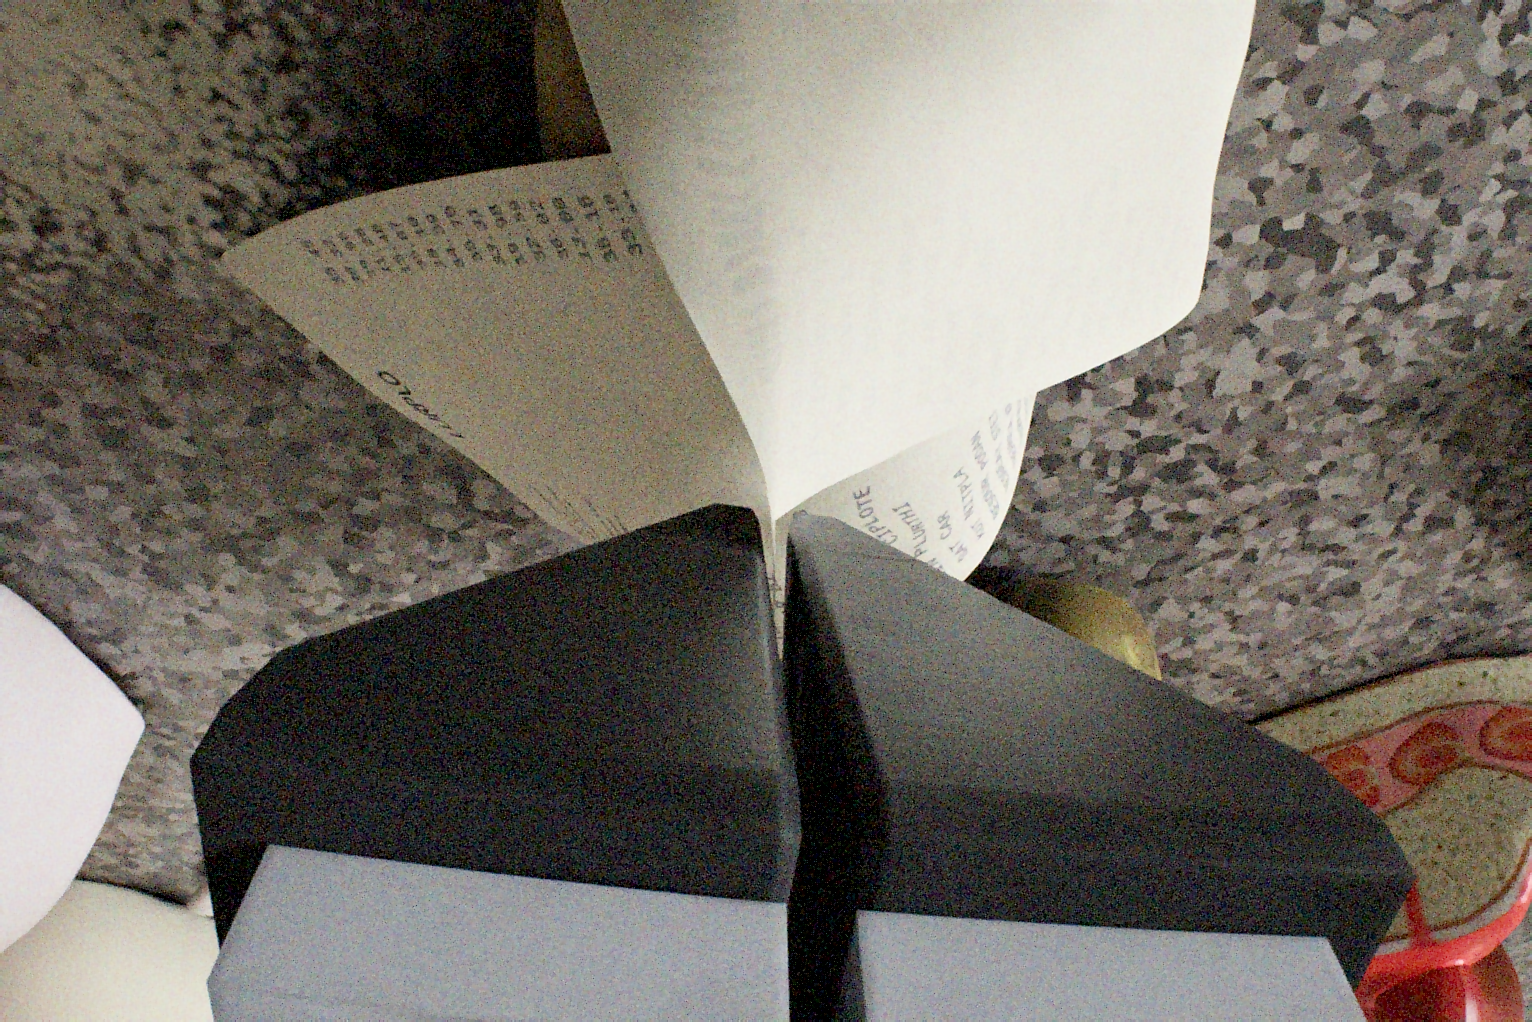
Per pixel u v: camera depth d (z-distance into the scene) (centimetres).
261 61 15.0
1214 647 27.4
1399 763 27.8
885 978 5.0
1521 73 16.4
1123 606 23.2
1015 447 16.8
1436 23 15.8
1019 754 6.1
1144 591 25.5
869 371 12.7
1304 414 21.7
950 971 5.1
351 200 15.3
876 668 7.1
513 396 16.8
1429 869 26.3
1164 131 14.0
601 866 5.2
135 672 25.0
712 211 9.9
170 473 20.6
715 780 5.4
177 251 17.1
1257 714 29.9
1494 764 26.7
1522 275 19.5
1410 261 19.1
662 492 15.5
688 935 5.1
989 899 5.4
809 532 10.4
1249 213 18.2
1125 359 20.4
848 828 5.7
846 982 5.4
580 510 18.6
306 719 5.3
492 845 5.2
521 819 5.1
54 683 23.0
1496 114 17.0
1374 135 17.2
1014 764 6.0
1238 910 5.5
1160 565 24.9
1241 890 5.4
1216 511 23.7
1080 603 22.6
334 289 17.1
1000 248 13.3
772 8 10.5
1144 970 5.3
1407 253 19.0
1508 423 22.3
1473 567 25.9
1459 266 19.2
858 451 12.8
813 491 12.4
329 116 15.8
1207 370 20.7
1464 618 27.5
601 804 5.1
